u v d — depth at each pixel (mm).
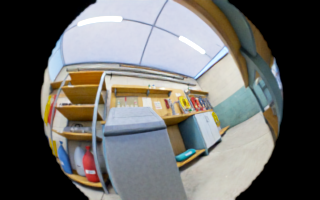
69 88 665
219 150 981
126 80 1898
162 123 448
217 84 2778
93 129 629
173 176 291
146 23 1283
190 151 1049
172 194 222
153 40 1800
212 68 2902
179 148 1463
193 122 1375
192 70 3307
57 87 736
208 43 2059
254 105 1447
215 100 2899
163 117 1074
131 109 551
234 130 1607
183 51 2314
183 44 2074
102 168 726
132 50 1906
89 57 1494
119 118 399
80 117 833
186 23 1411
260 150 226
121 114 449
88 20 511
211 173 491
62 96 822
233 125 2143
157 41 1852
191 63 2886
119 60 2062
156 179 259
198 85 3616
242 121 1836
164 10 1044
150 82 2232
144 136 364
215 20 113
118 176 207
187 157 948
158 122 441
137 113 502
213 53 2515
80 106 655
